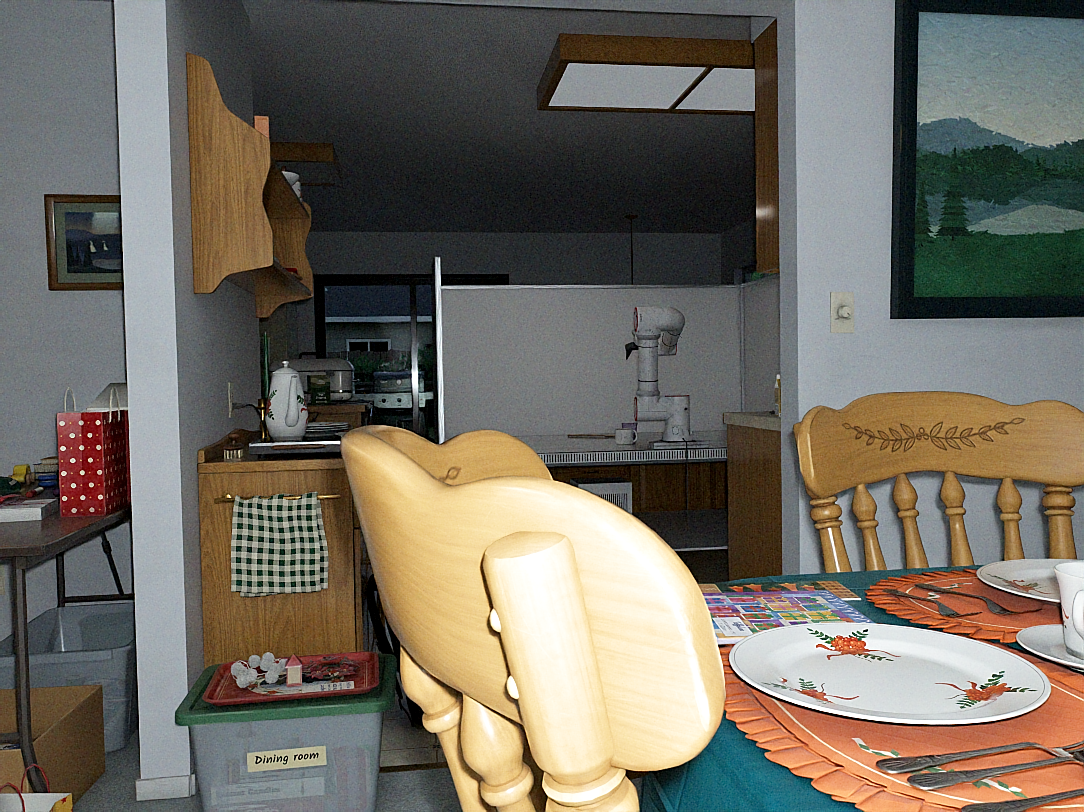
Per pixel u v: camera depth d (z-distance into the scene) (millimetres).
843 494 2473
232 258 2395
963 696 758
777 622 993
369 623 2796
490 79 4068
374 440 587
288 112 4508
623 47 3570
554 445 4449
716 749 718
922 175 2444
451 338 5174
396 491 532
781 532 2708
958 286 2482
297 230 3326
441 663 540
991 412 1535
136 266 2190
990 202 2478
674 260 8580
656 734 428
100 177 3183
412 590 548
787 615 1022
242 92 3165
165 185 2194
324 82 4067
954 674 813
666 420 4160
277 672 2196
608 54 3562
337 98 4300
